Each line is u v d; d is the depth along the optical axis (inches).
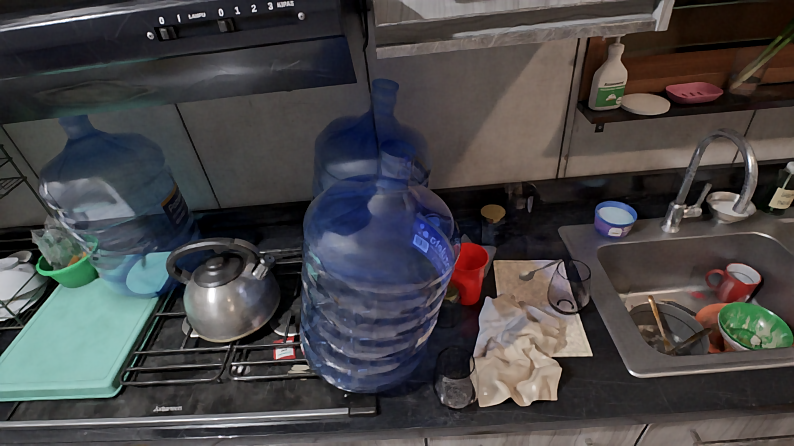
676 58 42.99
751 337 40.27
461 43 24.78
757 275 43.28
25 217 50.16
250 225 49.80
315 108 41.71
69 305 42.84
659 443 34.49
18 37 19.65
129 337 38.57
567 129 43.09
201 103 41.36
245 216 48.97
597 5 24.13
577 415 30.32
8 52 19.96
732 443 31.76
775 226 43.10
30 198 48.41
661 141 43.90
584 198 47.40
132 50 20.05
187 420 32.50
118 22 19.30
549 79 39.88
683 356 32.88
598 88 37.56
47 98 22.77
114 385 35.18
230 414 32.52
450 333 37.26
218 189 47.68
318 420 32.18
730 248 44.06
